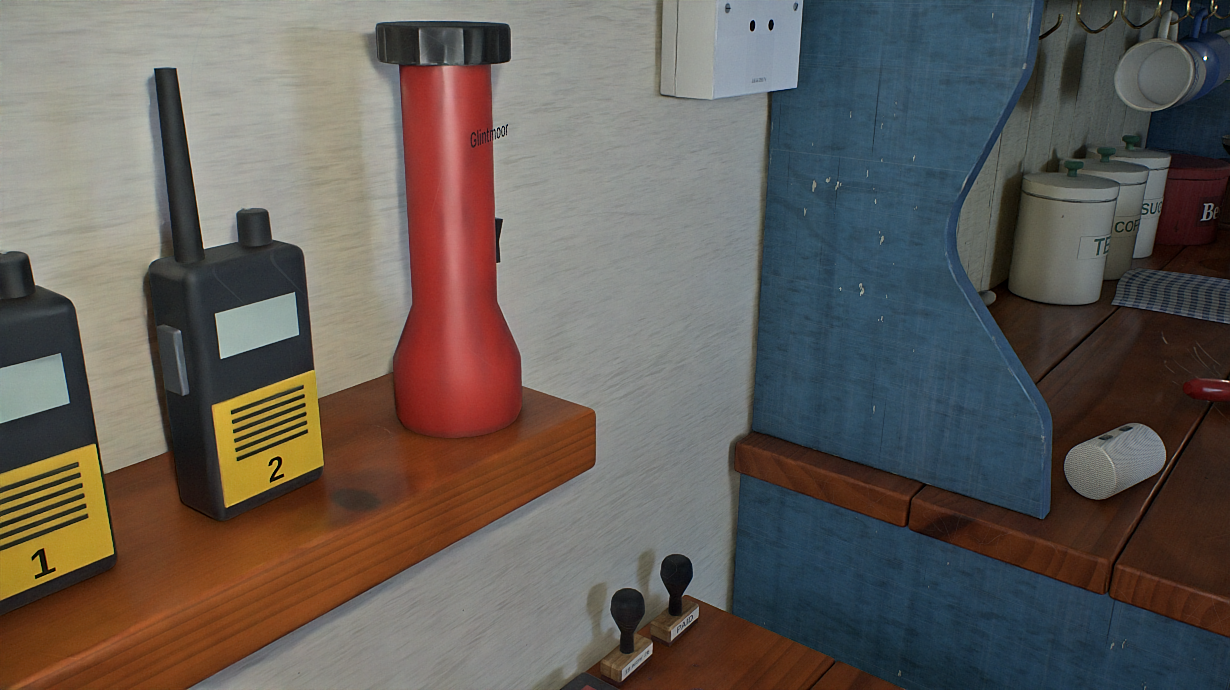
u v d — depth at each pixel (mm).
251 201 485
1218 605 690
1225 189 1630
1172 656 730
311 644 574
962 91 738
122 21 420
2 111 392
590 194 685
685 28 688
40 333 334
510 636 719
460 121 448
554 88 635
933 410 816
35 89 399
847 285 835
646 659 803
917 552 838
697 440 869
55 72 404
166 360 388
